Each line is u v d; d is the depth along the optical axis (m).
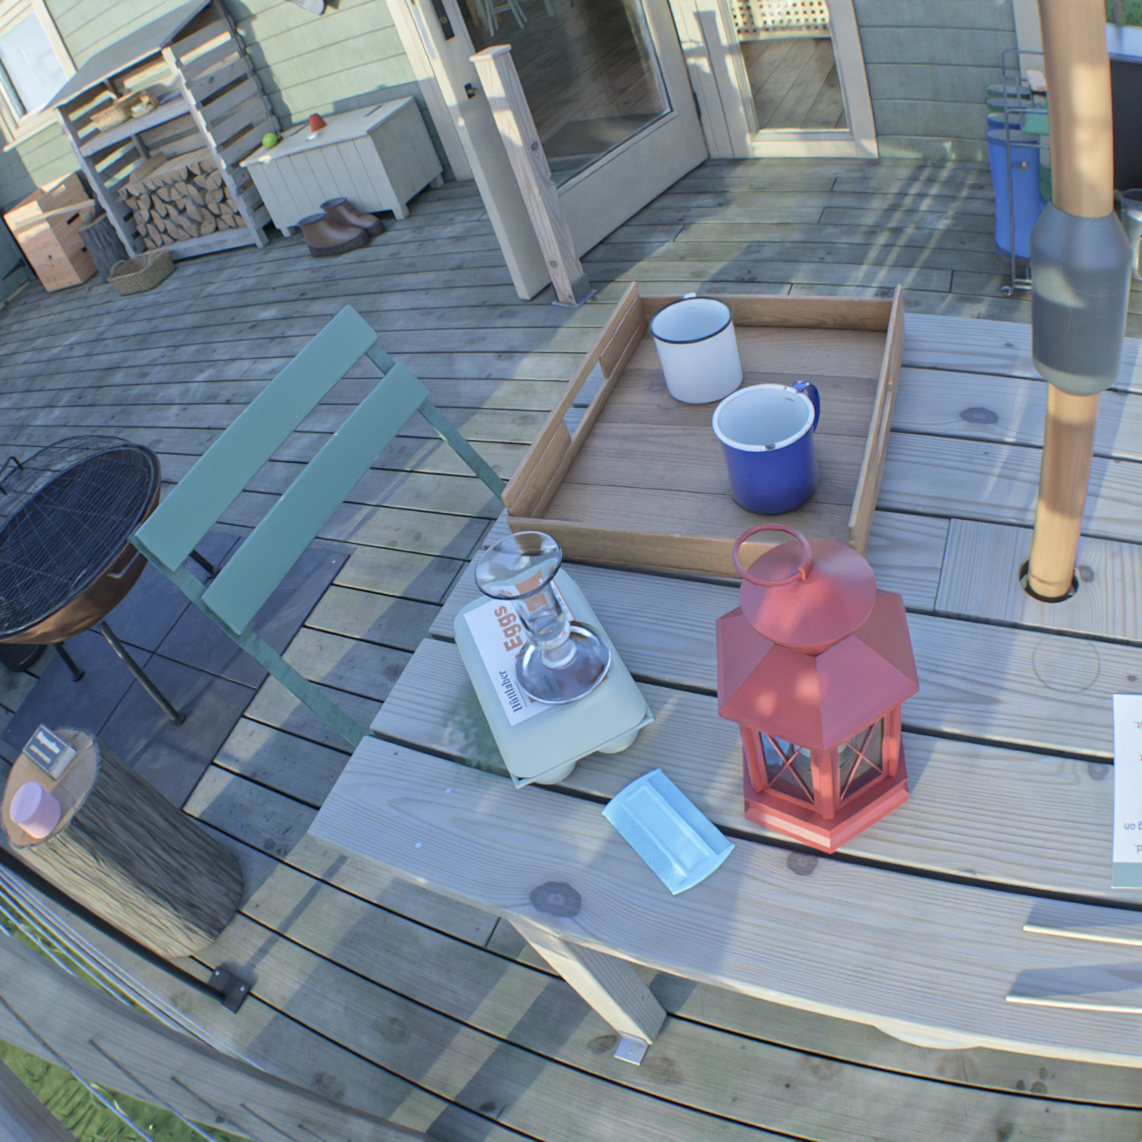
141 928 1.353
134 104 3.699
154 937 1.381
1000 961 0.443
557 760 0.596
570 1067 1.166
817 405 0.758
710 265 2.515
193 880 1.386
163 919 1.350
